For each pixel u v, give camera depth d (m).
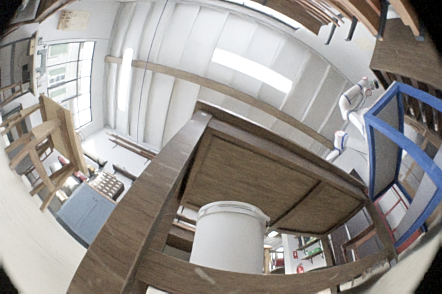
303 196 0.653
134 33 2.109
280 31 1.746
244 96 2.471
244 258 0.305
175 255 1.740
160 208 0.191
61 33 0.761
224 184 0.689
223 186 0.697
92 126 2.924
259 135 0.632
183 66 2.491
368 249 0.782
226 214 0.424
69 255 0.219
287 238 2.599
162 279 0.133
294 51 1.981
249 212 0.436
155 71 2.415
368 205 0.566
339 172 0.660
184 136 0.375
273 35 1.905
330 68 1.869
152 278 0.128
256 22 1.755
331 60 1.671
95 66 2.137
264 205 0.736
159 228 0.597
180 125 3.210
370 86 0.710
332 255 0.677
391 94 0.267
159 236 0.563
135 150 3.099
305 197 0.634
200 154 0.583
